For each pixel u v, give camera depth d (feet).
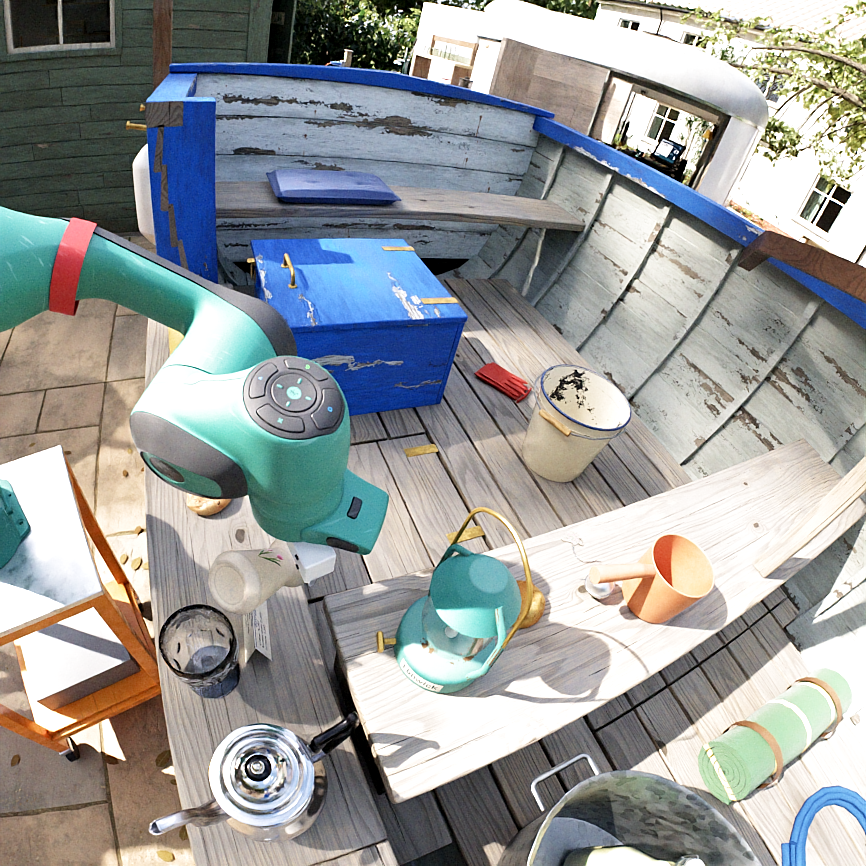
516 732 1.740
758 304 4.280
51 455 2.855
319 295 3.745
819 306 3.704
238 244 6.092
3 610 2.052
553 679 1.939
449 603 1.495
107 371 7.082
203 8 7.769
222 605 1.608
